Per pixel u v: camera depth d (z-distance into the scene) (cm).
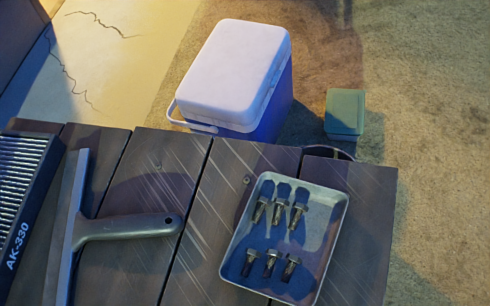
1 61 180.9
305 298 43.5
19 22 187.1
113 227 48.8
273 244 47.1
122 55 183.0
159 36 185.4
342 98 144.6
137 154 56.7
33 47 198.9
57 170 57.5
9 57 185.5
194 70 123.9
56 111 172.2
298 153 53.0
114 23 196.3
